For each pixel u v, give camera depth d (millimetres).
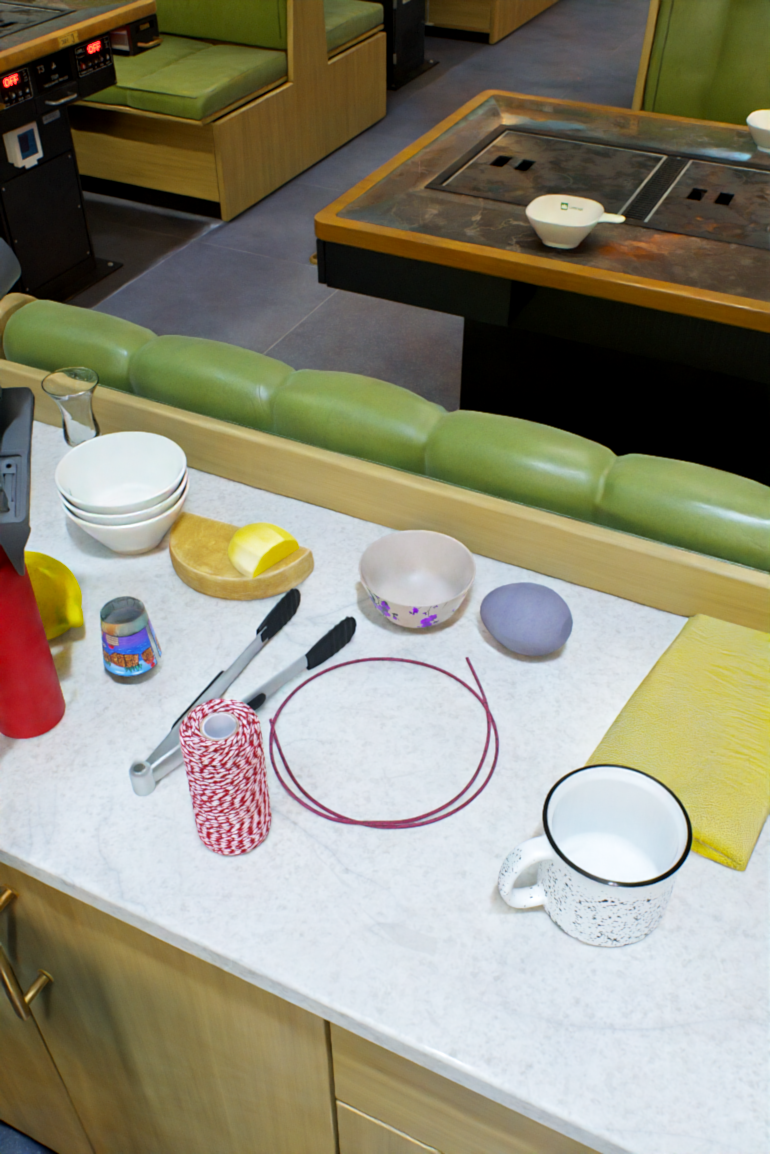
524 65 5027
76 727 815
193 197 3638
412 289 1783
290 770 779
